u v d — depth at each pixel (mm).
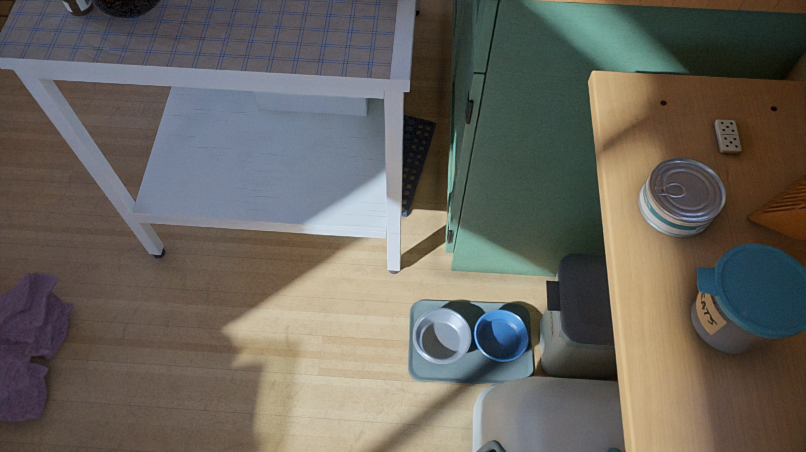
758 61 933
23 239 1656
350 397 1462
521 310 1562
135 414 1443
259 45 1006
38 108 1862
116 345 1520
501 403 1144
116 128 1828
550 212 1338
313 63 989
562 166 1192
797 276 622
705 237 738
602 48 931
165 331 1537
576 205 1307
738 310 605
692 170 741
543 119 1078
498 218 1373
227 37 1014
